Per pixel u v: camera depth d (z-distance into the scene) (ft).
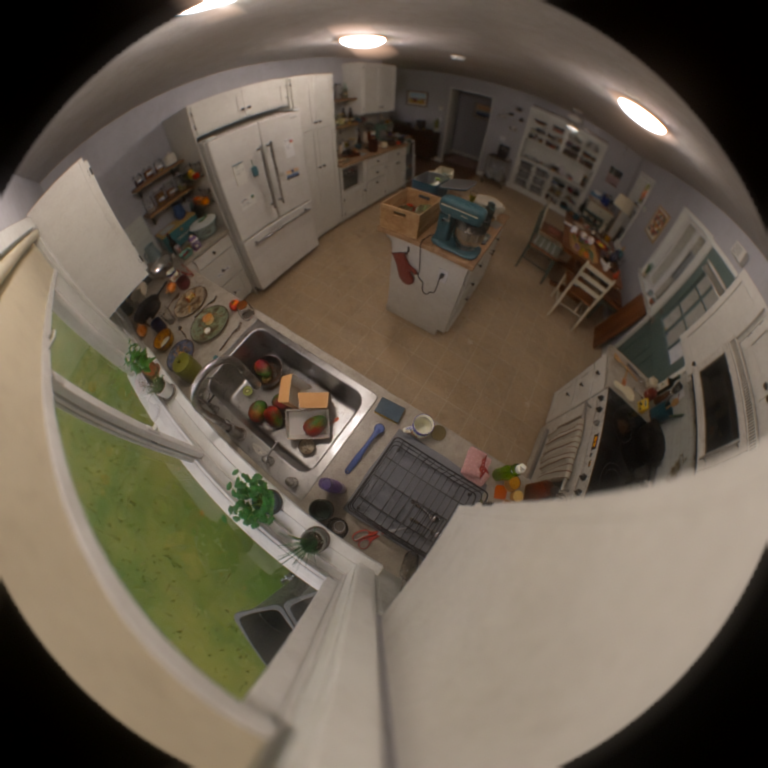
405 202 5.727
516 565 0.678
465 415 6.773
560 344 7.861
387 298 8.367
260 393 4.503
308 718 0.286
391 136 9.340
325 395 3.811
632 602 0.191
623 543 0.327
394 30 1.377
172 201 4.413
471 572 0.916
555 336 7.995
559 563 0.497
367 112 6.931
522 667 0.292
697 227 2.141
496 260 9.528
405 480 3.268
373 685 0.533
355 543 2.929
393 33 1.558
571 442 4.095
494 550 0.885
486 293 8.644
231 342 4.106
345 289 8.519
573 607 0.331
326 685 0.479
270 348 4.700
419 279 6.300
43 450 0.358
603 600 0.267
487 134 10.992
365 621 1.109
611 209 9.259
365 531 2.997
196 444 2.796
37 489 0.238
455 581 0.975
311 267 9.012
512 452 6.350
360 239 9.760
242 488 2.086
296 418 4.122
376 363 7.362
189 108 2.227
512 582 0.626
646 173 4.782
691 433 2.329
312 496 3.163
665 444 3.052
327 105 4.929
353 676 0.556
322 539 2.309
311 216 7.756
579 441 3.941
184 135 2.945
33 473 0.250
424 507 3.123
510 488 3.107
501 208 5.643
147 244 4.982
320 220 8.864
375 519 2.990
